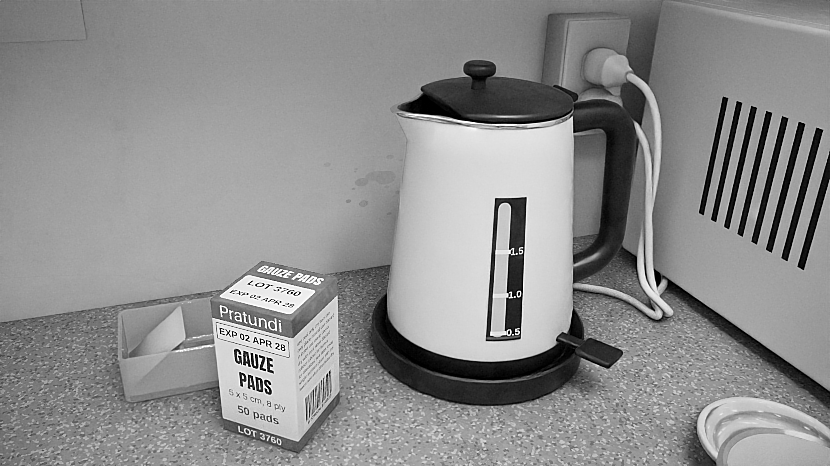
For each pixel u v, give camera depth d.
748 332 0.619
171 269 0.683
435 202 0.518
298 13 0.630
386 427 0.521
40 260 0.637
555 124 0.500
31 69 0.574
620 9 0.741
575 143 0.789
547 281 0.536
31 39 0.563
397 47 0.674
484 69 0.513
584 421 0.533
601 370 0.592
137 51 0.596
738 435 0.385
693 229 0.667
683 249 0.683
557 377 0.559
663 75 0.679
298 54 0.644
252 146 0.663
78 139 0.608
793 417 0.512
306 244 0.723
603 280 0.734
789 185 0.560
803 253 0.555
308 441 0.506
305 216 0.710
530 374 0.560
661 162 0.697
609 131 0.581
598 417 0.537
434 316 0.542
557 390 0.566
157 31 0.596
